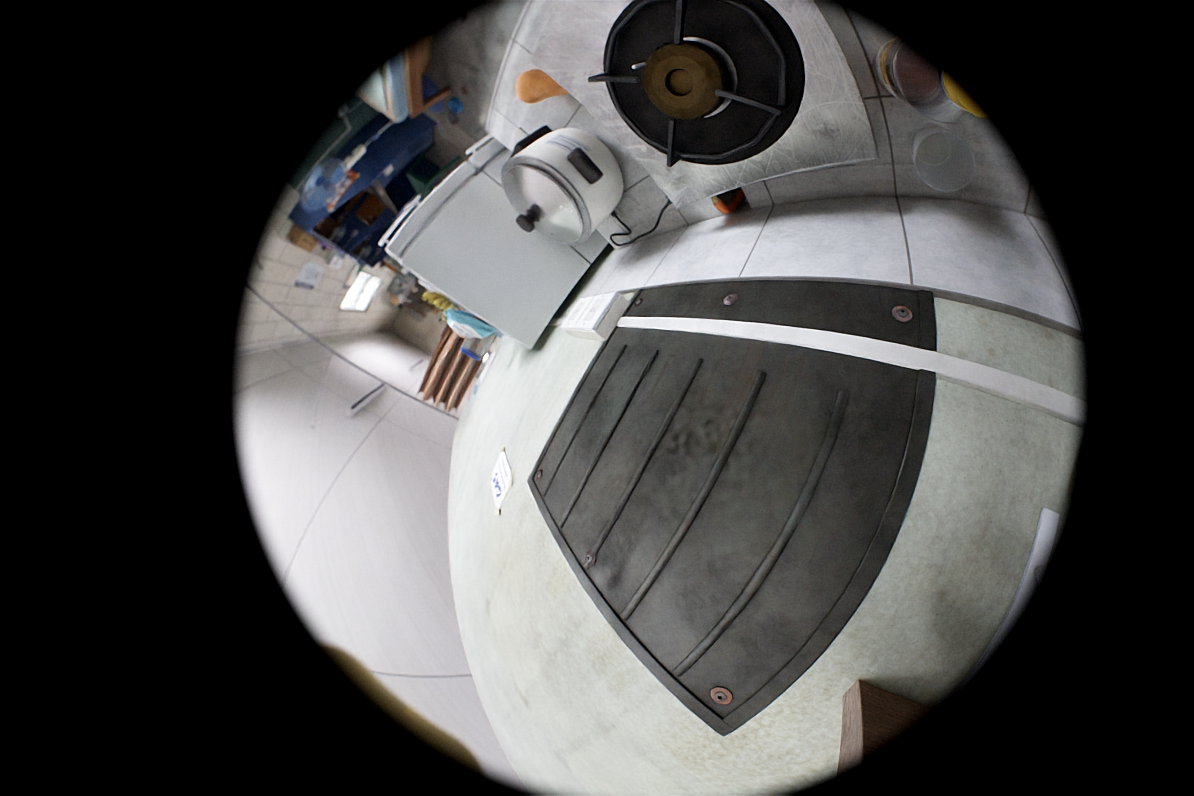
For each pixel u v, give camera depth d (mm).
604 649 155
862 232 182
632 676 125
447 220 374
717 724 65
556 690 140
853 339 158
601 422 313
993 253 67
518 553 309
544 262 595
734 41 64
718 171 230
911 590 64
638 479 232
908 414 112
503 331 574
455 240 409
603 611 174
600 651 155
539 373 585
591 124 264
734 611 120
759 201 312
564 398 426
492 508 442
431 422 2224
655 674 114
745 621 114
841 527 113
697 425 222
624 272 516
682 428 231
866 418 133
